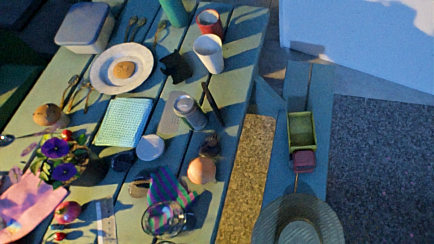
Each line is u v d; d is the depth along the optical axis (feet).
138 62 2.807
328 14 4.704
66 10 6.697
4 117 3.493
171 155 2.352
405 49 4.665
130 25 3.072
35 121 2.301
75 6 2.900
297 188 3.177
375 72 5.502
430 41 4.313
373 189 4.573
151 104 2.538
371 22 4.471
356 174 4.695
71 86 2.703
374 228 4.295
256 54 2.847
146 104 2.519
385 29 4.476
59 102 2.620
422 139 4.969
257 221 3.010
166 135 2.439
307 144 3.205
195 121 2.251
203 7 3.184
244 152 4.916
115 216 2.129
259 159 4.851
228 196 4.564
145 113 2.479
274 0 6.725
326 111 3.638
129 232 2.074
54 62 2.847
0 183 2.193
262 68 5.773
